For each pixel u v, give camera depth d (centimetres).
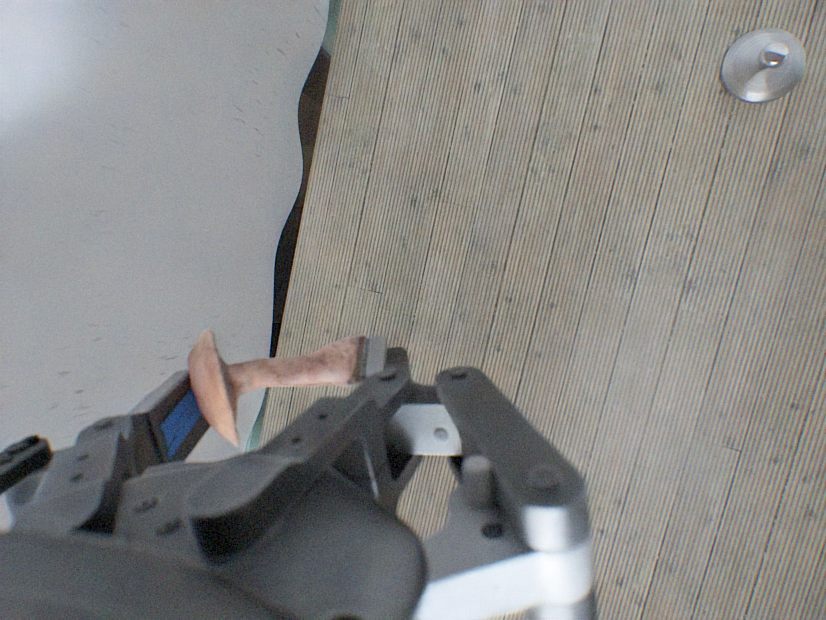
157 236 36.0
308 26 47.0
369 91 48.9
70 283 29.7
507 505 7.6
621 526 44.5
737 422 41.6
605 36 42.9
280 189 48.2
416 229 48.3
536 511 6.9
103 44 27.7
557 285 45.0
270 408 53.6
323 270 51.1
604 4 42.8
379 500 10.6
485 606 7.1
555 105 44.3
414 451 12.3
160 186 34.5
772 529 41.3
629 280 43.3
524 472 7.8
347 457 10.5
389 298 49.3
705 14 40.8
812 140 39.2
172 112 33.1
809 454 40.3
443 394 11.2
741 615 42.2
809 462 40.3
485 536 7.6
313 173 50.9
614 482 44.4
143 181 33.0
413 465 12.4
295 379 15.8
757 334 40.9
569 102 43.9
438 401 11.9
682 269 42.2
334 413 9.9
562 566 7.1
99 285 31.7
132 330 34.4
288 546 7.1
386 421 11.1
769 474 41.1
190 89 34.7
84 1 26.6
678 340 42.5
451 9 46.3
